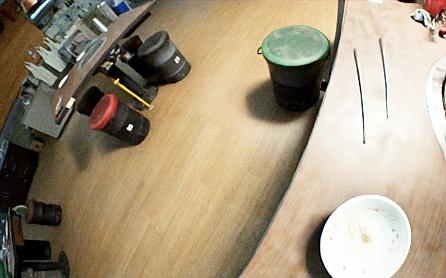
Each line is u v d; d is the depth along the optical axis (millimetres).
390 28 285
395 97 232
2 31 1397
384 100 239
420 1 276
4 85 1854
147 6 1033
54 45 2527
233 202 958
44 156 2507
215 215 959
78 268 1117
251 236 842
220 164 1087
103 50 944
